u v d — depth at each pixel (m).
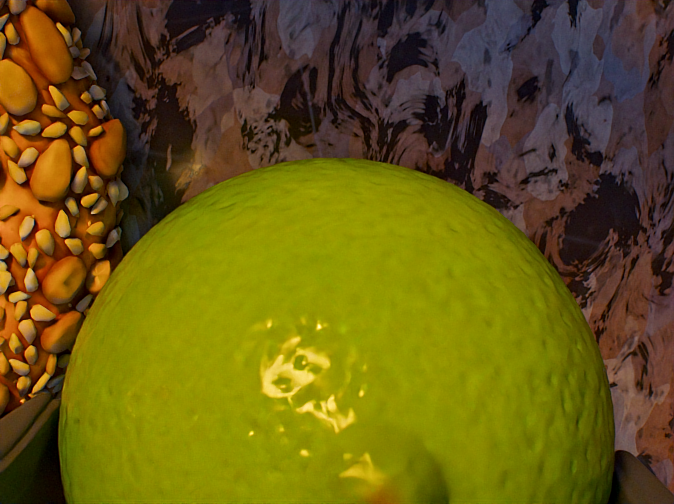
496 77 0.156
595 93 0.158
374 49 0.153
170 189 0.152
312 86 0.153
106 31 0.148
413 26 0.153
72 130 0.135
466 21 0.154
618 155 0.159
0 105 0.132
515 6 0.154
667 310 0.164
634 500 0.117
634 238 0.161
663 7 0.157
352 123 0.154
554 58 0.156
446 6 0.153
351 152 0.155
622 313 0.163
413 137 0.155
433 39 0.154
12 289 0.135
